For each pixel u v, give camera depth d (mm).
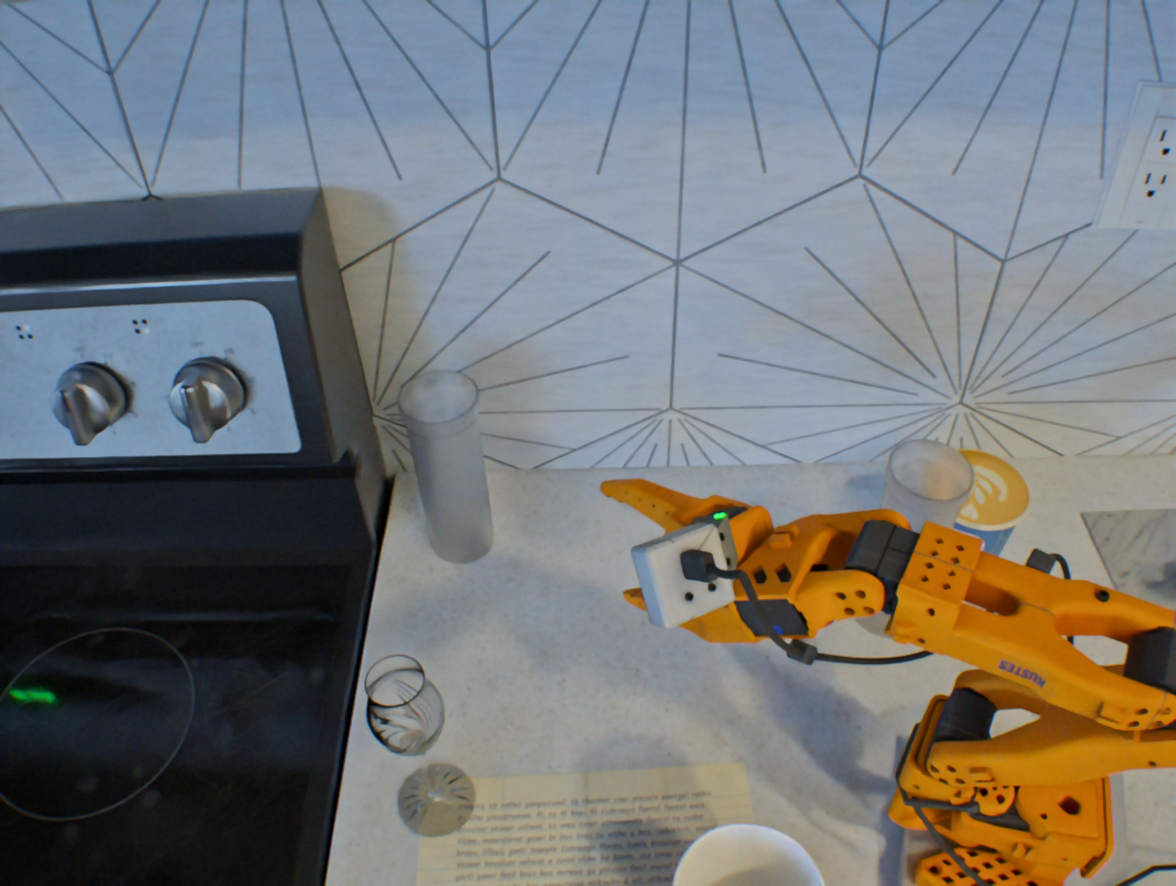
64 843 563
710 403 760
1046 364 739
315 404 614
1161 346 728
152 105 569
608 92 578
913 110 588
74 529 729
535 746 622
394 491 791
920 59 564
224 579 723
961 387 754
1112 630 411
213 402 581
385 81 568
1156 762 389
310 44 549
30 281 562
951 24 548
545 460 800
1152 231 652
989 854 527
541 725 634
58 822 574
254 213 588
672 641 682
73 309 568
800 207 638
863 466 809
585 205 633
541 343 714
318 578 724
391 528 761
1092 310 702
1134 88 575
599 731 630
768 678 659
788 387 750
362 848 569
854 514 456
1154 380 753
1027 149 607
